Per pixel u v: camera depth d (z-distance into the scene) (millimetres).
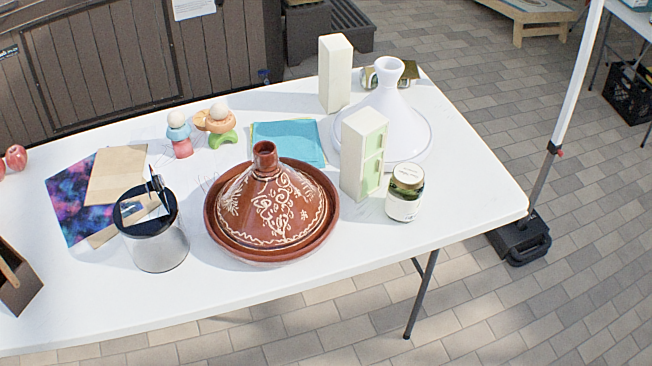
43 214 1131
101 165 1238
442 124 1339
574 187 2166
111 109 2411
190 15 2207
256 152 981
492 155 1252
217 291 989
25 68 2039
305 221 1021
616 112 2601
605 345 1567
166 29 2211
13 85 2068
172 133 1213
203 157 1261
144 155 1263
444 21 3271
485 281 1834
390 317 1747
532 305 1741
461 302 1776
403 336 1677
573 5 3708
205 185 1193
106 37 2120
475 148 1271
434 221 1105
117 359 1617
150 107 2493
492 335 1668
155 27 2185
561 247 1925
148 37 2208
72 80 2203
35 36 1949
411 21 3254
